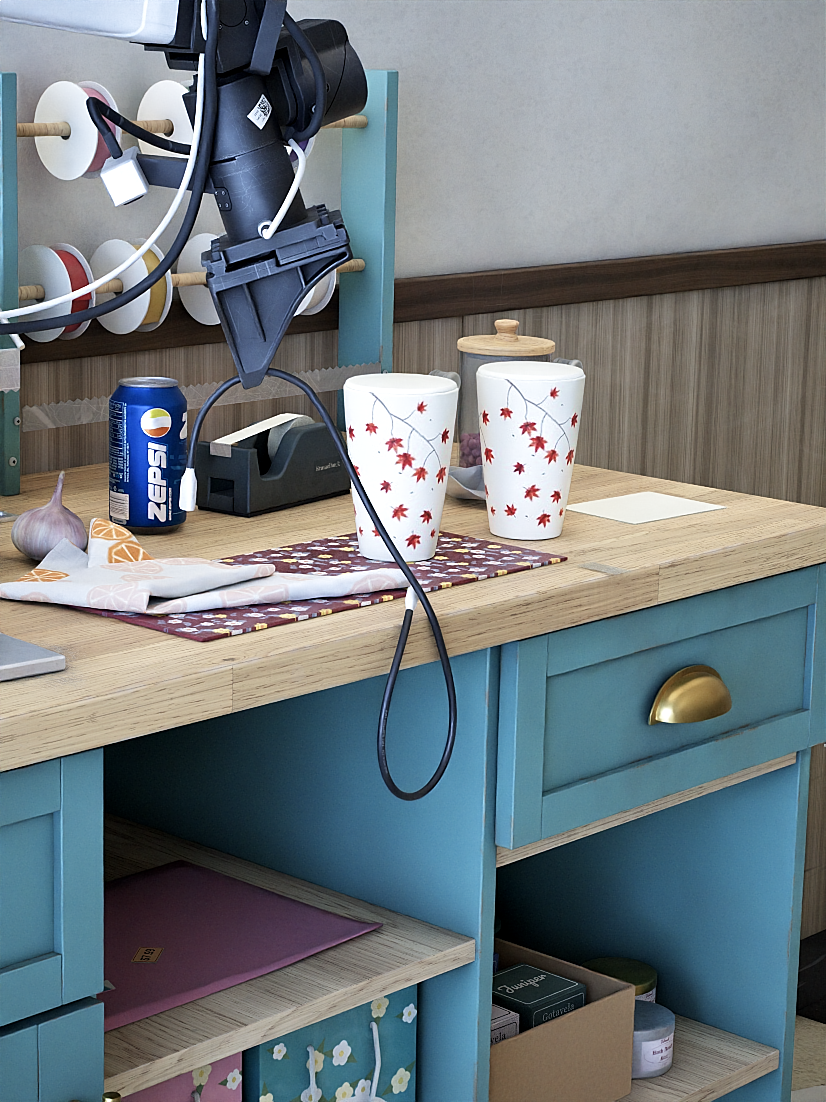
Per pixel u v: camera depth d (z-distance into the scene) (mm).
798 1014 3453
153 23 1655
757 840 2314
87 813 1618
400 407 1927
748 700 2172
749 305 3120
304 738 2071
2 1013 1592
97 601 1787
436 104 2653
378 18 2569
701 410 3081
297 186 1709
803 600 2196
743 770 2212
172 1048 1753
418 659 1809
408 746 1993
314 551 2001
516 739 1931
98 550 1912
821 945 3484
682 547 2065
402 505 1951
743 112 3054
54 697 1581
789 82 3114
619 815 2087
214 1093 1855
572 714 1991
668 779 2089
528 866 2508
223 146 1713
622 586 1975
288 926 1987
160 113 2317
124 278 2290
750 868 2324
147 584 1784
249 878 2095
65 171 2233
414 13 2607
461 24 2662
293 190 1705
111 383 2379
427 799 1987
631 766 2052
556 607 1918
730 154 3048
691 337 3042
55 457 2343
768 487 3213
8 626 1754
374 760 2020
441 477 1962
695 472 3092
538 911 2508
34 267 2232
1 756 1539
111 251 2297
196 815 2175
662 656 2068
